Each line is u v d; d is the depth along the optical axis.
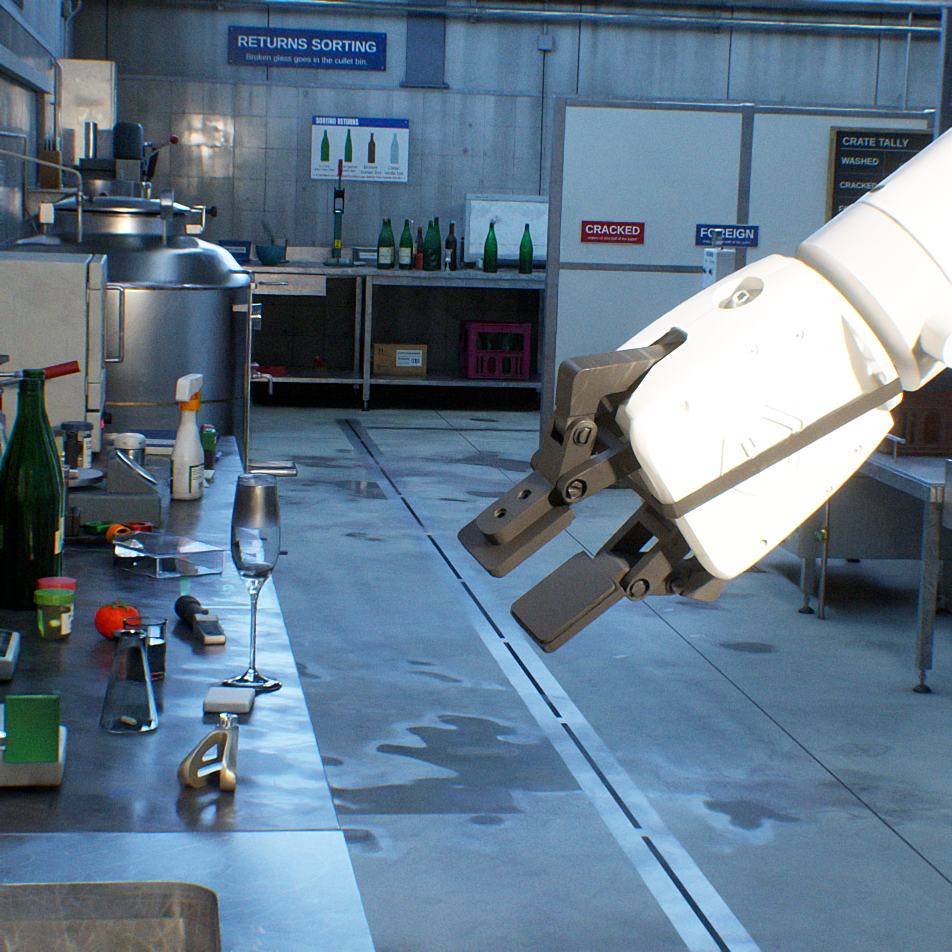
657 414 0.844
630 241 11.475
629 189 11.443
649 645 7.214
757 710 6.388
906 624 7.716
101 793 2.167
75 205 5.698
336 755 5.741
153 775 2.235
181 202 14.241
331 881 1.925
